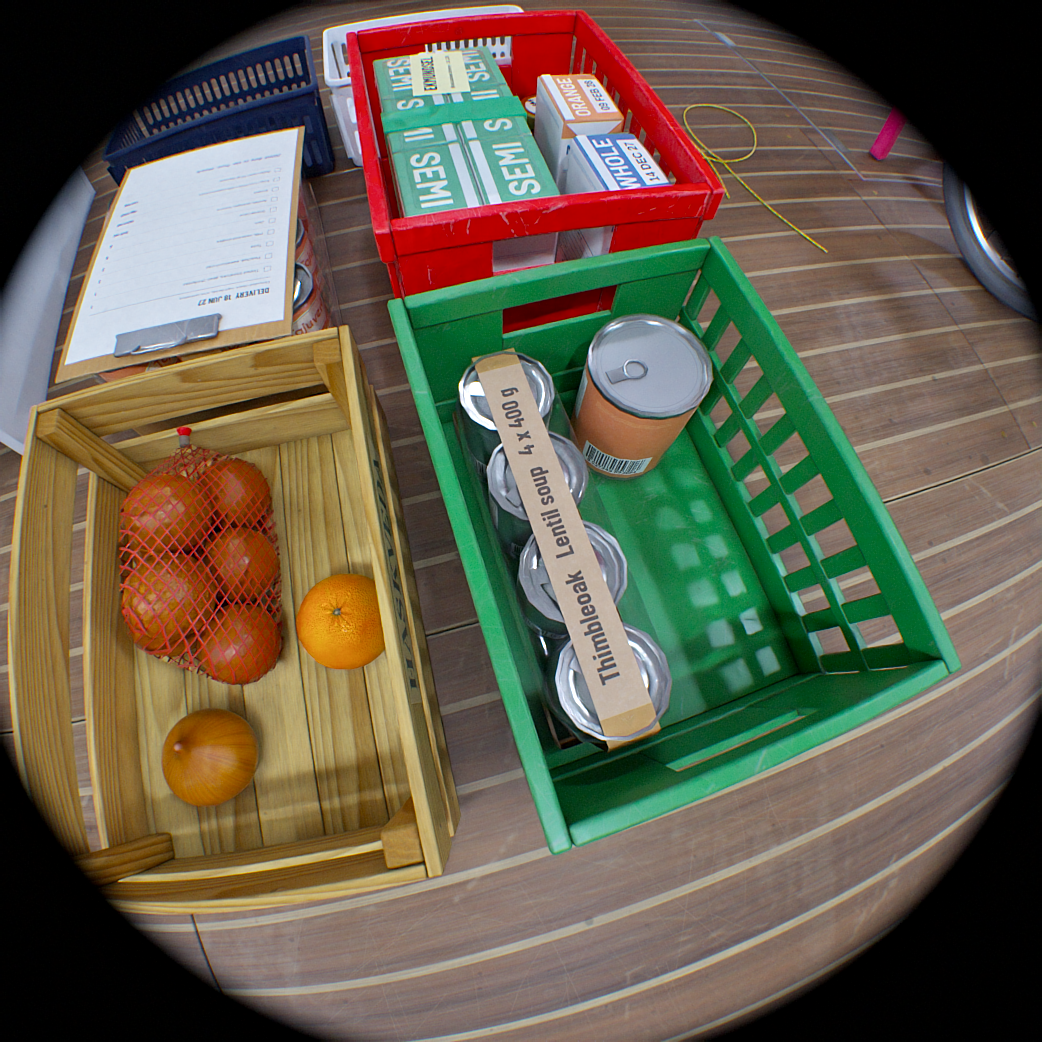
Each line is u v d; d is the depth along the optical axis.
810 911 0.352
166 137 0.492
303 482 0.458
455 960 0.338
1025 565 0.462
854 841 0.371
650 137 0.409
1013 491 0.493
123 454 0.411
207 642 0.345
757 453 0.398
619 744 0.290
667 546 0.450
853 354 0.547
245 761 0.338
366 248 0.579
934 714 0.409
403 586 0.372
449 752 0.393
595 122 0.415
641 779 0.281
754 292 0.351
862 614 0.328
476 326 0.380
